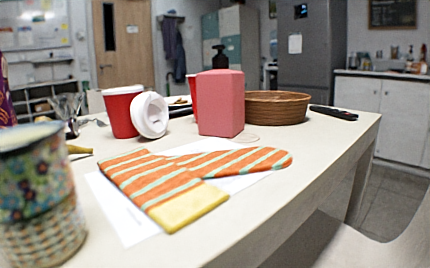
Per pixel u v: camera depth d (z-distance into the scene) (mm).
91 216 198
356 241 511
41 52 2044
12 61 1856
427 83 1392
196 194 226
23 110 2040
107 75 2657
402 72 1623
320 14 1829
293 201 228
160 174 258
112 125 445
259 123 514
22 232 114
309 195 259
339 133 434
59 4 2052
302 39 2040
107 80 2671
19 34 1852
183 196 223
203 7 3402
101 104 1273
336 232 551
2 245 112
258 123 515
